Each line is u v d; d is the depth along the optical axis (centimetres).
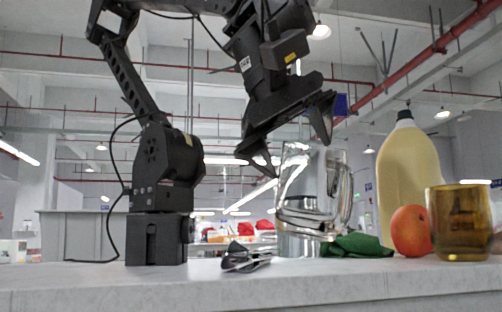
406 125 72.6
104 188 1932.4
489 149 1175.6
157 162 52.0
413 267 38.5
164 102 1080.1
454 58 619.4
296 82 42.5
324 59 899.7
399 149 69.5
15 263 61.9
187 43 811.9
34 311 28.1
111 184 1944.4
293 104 43.5
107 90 1045.8
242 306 32.0
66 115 1006.8
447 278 37.4
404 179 67.7
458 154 1307.8
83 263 60.7
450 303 37.4
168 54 816.7
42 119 991.7
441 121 1141.2
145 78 792.9
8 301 27.8
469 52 591.3
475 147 1232.2
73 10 684.2
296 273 35.9
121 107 1047.2
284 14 41.4
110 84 1010.7
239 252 42.1
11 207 1116.7
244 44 44.8
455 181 1316.3
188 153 55.0
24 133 974.6
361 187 1313.9
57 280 33.4
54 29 743.2
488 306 38.5
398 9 600.2
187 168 55.4
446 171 1314.2
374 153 1253.8
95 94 1035.7
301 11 40.5
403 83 849.8
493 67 940.9
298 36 35.0
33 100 925.3
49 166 998.0
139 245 51.7
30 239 935.0
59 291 28.7
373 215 1228.6
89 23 72.9
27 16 698.1
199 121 1096.0
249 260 40.0
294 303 33.1
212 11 49.4
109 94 1045.2
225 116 1118.4
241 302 32.0
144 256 51.4
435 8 620.4
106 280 32.8
